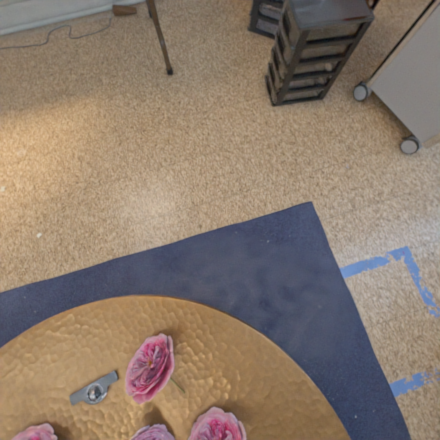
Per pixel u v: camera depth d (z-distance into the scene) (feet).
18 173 3.252
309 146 3.325
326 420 1.321
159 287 2.858
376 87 3.130
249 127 3.404
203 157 3.294
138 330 1.439
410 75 2.710
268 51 3.732
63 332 1.439
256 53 3.724
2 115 3.478
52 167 3.271
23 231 3.055
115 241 3.017
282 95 3.270
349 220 3.064
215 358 1.400
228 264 2.919
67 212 3.113
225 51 3.737
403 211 3.089
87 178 3.228
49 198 3.162
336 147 3.319
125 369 1.389
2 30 3.801
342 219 3.068
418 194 3.144
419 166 3.242
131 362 1.317
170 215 3.095
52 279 2.888
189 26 3.865
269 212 3.097
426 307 2.804
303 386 1.362
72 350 1.415
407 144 3.166
